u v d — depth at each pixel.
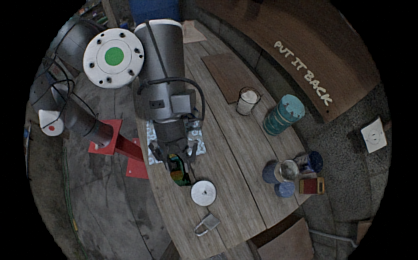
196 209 0.350
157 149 0.330
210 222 0.321
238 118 0.464
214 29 0.674
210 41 0.665
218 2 0.446
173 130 0.261
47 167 0.765
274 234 0.455
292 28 0.240
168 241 0.932
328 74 0.218
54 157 0.961
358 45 0.081
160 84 0.197
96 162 1.163
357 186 0.201
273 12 0.255
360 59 0.100
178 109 0.221
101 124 0.528
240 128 0.449
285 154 0.418
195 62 0.577
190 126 0.444
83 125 0.402
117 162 1.181
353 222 0.187
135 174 1.137
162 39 0.160
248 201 0.360
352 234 0.169
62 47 0.089
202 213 0.346
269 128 0.416
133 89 0.509
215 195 0.287
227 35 0.591
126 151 0.786
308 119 0.369
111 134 0.594
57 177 0.920
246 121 0.460
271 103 0.497
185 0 0.783
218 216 0.343
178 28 0.169
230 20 0.469
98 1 1.091
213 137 0.434
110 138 0.588
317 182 0.291
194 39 0.670
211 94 0.501
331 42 0.157
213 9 0.523
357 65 0.119
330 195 0.325
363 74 0.113
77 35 0.101
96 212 0.956
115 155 1.207
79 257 0.529
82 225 0.853
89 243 0.775
